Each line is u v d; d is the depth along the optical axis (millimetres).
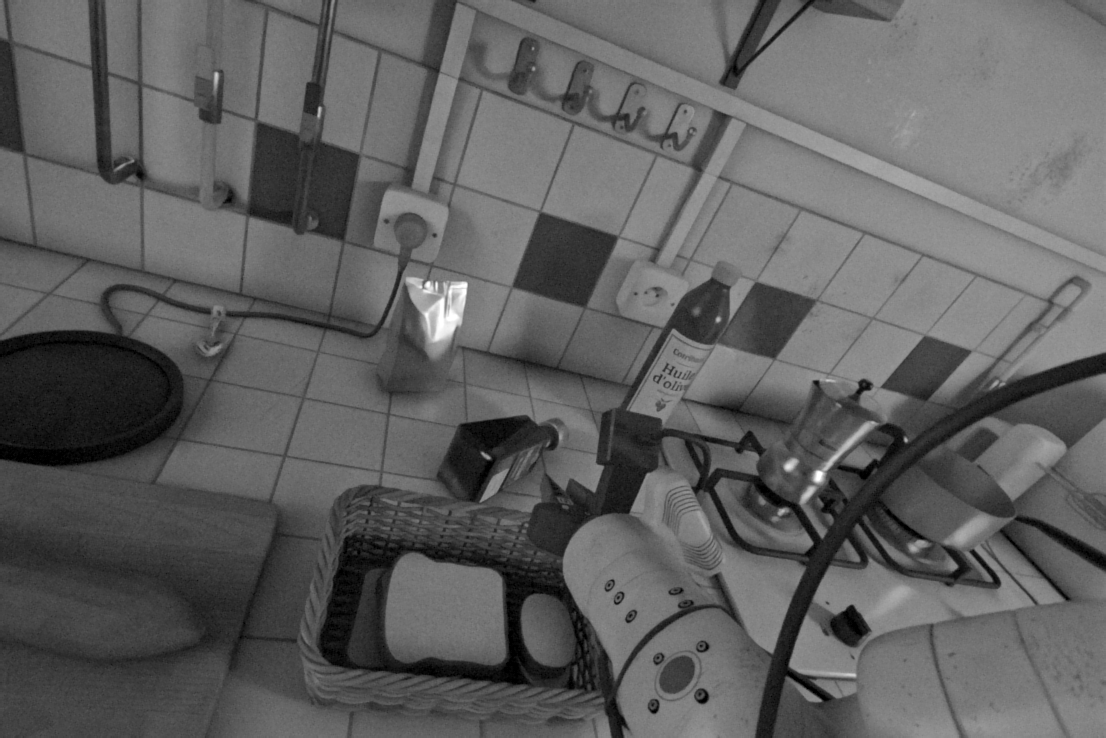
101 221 717
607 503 433
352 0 621
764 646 611
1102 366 156
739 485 835
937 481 936
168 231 734
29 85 625
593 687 483
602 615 341
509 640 501
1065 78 765
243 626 447
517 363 914
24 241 720
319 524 550
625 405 824
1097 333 1050
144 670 387
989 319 989
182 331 699
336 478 601
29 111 639
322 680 379
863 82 737
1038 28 723
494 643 463
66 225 715
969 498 901
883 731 201
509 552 604
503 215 775
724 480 838
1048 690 176
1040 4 707
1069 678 175
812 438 736
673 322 748
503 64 675
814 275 892
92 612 363
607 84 701
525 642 477
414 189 730
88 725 353
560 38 656
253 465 578
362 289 814
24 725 343
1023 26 720
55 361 574
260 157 696
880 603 738
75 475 481
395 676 383
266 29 621
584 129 722
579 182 761
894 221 862
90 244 732
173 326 700
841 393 713
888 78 737
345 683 372
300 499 565
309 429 643
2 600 352
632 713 254
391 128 694
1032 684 180
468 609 479
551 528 446
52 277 695
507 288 841
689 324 729
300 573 503
